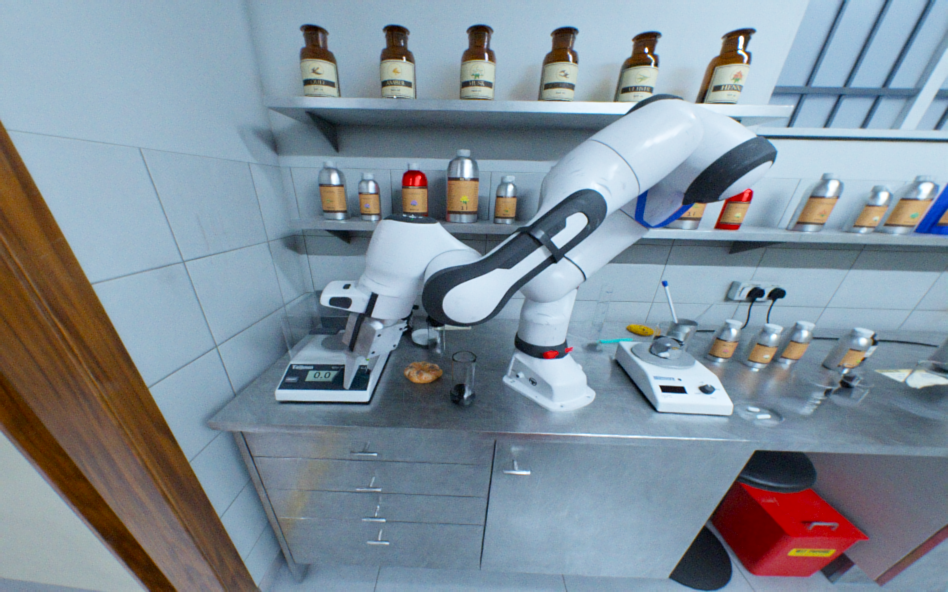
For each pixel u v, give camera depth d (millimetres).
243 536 884
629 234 568
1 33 392
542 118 778
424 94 878
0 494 662
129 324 557
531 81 858
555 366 718
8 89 400
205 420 734
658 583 1051
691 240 1044
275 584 1024
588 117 757
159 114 593
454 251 445
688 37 806
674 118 358
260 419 646
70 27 458
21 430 571
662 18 791
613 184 376
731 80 718
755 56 820
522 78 855
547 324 699
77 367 484
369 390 703
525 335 738
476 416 670
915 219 858
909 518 887
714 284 1113
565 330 727
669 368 762
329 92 771
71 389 504
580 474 740
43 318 443
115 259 530
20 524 718
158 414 611
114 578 810
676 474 731
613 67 839
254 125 852
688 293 1131
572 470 734
